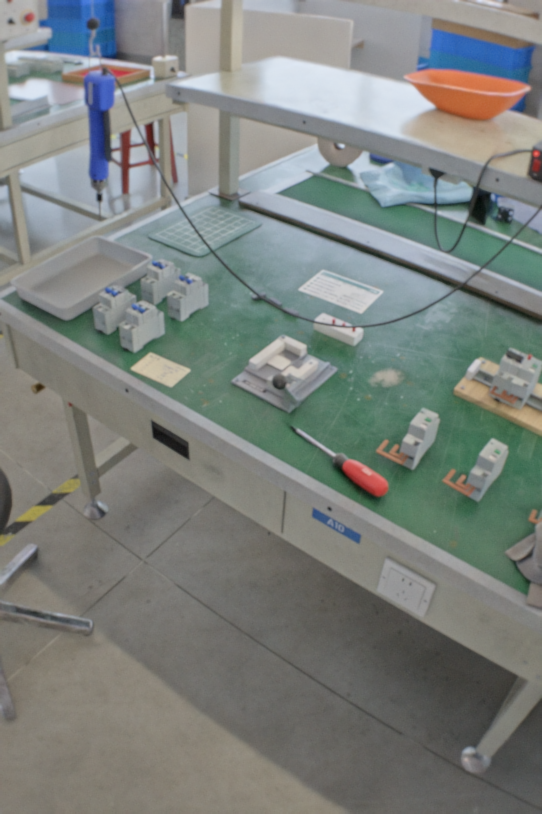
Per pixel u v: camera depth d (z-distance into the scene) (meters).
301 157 2.010
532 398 1.138
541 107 3.888
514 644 0.904
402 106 1.359
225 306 1.340
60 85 2.716
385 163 2.002
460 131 1.248
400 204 1.768
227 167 1.706
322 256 1.516
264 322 1.301
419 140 1.179
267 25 2.723
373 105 1.347
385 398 1.142
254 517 1.148
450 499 0.972
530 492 0.986
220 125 1.645
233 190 1.757
